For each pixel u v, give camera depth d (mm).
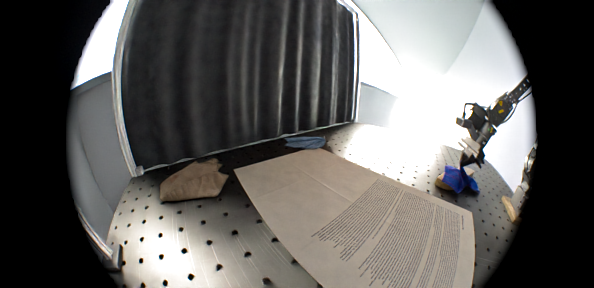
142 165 284
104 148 187
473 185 200
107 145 203
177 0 191
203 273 101
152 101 284
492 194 133
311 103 803
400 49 2247
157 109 299
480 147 167
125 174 292
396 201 257
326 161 462
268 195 294
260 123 625
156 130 317
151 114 295
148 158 305
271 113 638
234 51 437
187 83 353
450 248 97
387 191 296
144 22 145
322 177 371
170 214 180
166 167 341
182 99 361
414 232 166
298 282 117
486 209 110
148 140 302
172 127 363
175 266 89
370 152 536
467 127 195
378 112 2307
